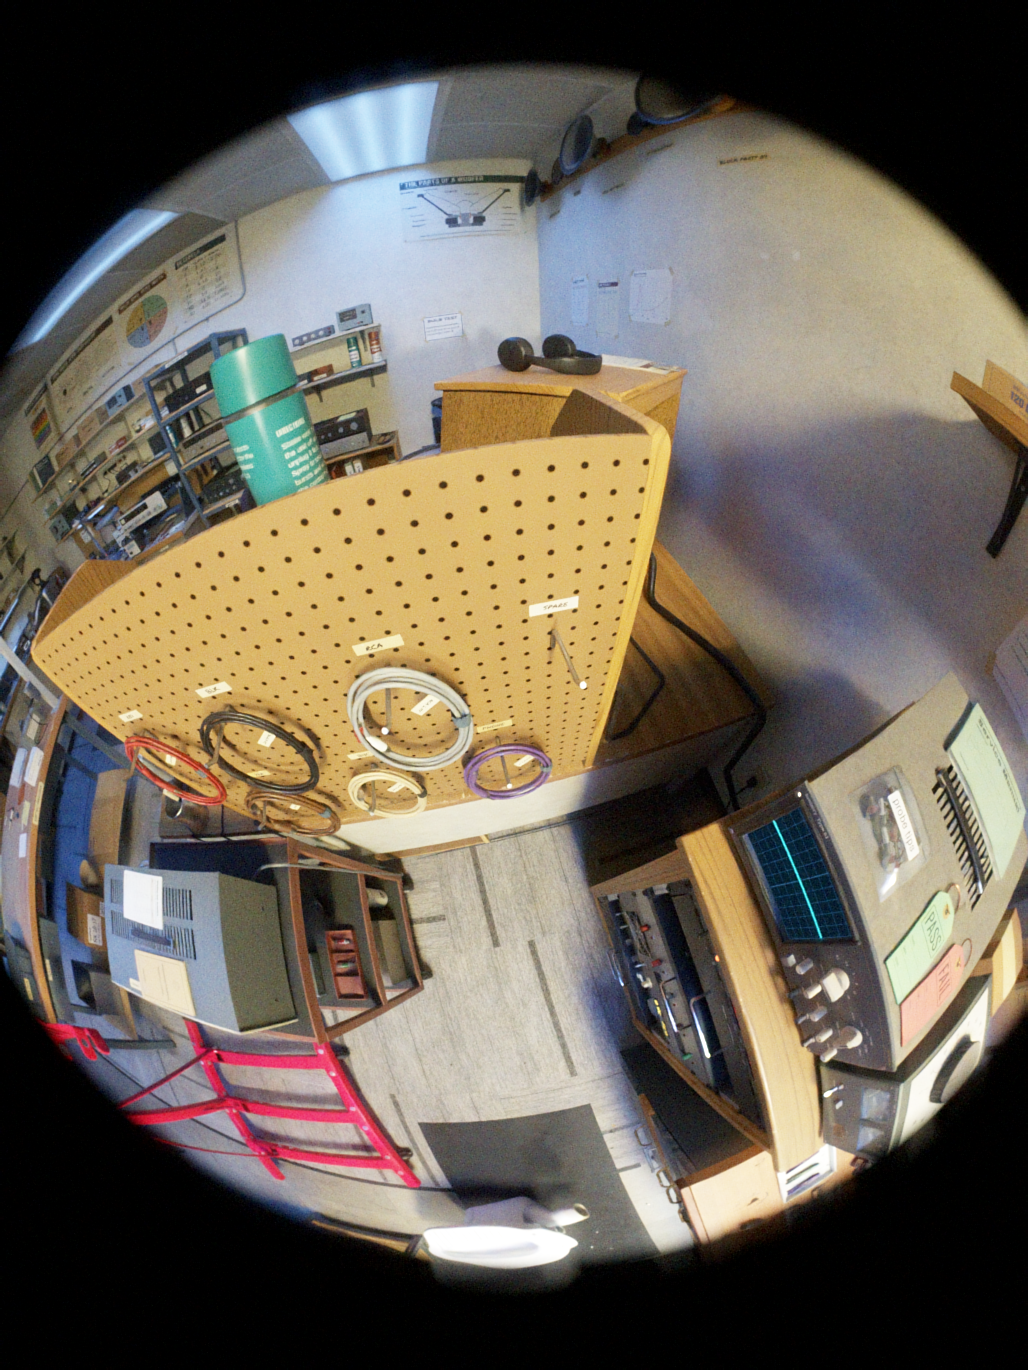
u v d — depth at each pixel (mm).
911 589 431
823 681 720
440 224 1003
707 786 1367
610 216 650
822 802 215
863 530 510
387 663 352
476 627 347
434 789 641
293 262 906
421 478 220
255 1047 649
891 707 521
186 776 414
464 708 379
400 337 1589
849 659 628
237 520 193
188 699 300
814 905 213
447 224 1013
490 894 1201
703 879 324
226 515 1964
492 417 568
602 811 1385
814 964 193
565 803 1011
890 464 388
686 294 647
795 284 340
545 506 263
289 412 182
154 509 1301
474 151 504
